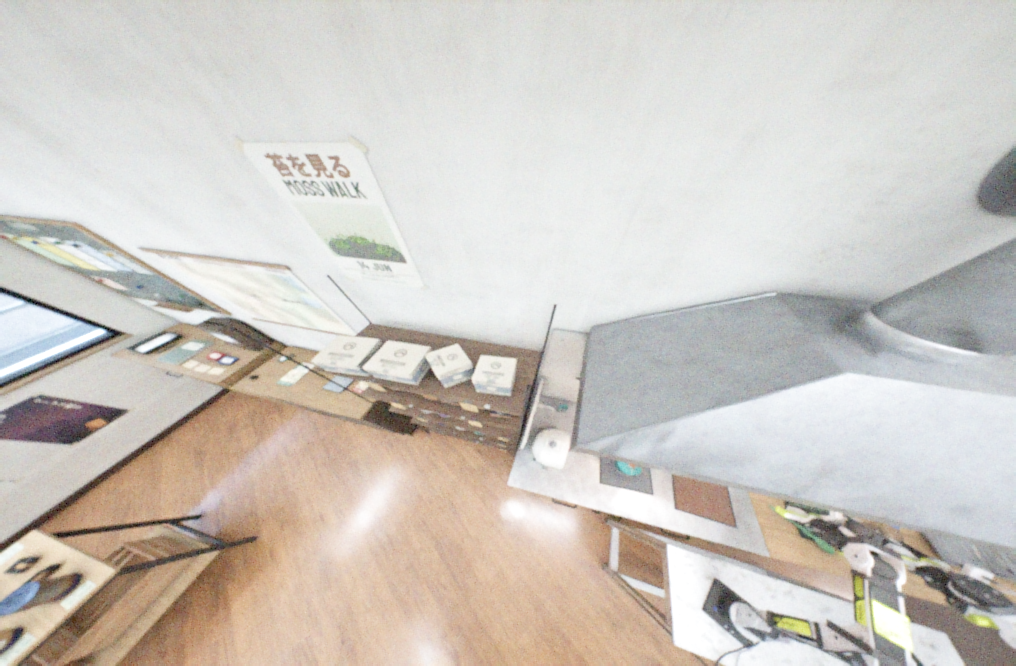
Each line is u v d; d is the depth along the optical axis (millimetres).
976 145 279
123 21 361
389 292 837
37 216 951
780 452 386
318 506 1644
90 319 1567
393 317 994
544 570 1401
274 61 361
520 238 528
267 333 1627
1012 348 298
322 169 493
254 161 513
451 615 1279
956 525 360
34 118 551
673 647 1194
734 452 402
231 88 405
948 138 279
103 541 1519
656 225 438
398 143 419
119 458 1820
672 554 939
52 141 598
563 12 266
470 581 1371
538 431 1249
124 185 676
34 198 843
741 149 327
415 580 1377
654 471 1103
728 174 352
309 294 982
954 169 298
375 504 1649
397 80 347
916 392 327
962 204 323
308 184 532
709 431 402
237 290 1114
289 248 752
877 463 360
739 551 1453
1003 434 319
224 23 337
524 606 1299
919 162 300
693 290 541
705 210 399
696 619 818
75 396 1572
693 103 301
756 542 917
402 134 406
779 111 291
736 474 412
